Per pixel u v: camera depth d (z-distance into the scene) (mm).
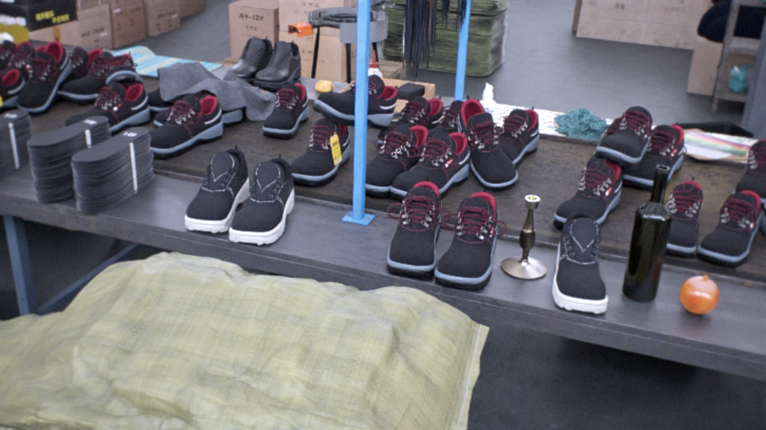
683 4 7328
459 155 2320
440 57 6291
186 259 1686
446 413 1477
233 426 1308
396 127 2354
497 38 6376
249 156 2518
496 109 3033
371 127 2804
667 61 6923
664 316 1757
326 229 2079
